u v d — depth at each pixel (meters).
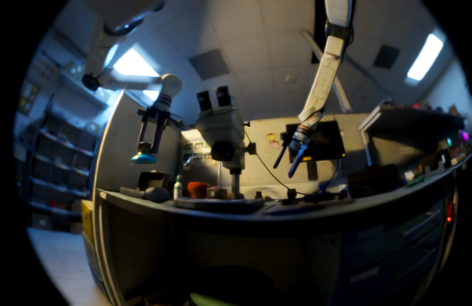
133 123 0.630
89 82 0.260
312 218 0.174
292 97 2.509
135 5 0.057
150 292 0.364
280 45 1.453
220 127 0.370
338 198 0.249
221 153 0.381
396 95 1.762
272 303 0.512
